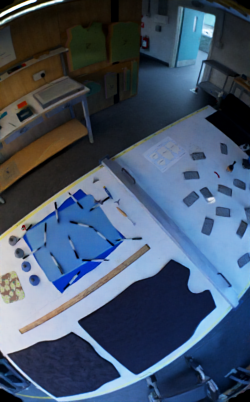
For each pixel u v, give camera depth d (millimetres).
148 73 3480
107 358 751
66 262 1005
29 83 1644
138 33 1748
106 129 2629
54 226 1097
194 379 1147
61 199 1177
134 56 2115
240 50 1952
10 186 2220
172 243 1063
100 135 2576
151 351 768
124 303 906
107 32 1616
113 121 2707
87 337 814
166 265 999
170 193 1202
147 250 1040
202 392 680
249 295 1623
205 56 4514
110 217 1130
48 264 995
